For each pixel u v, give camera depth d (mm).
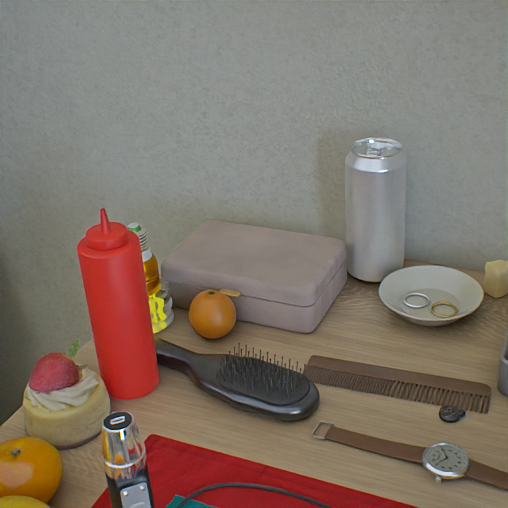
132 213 1163
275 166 1029
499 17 836
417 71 897
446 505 654
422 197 966
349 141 971
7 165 1219
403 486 674
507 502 653
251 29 955
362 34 903
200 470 702
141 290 749
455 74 882
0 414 1527
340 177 998
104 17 1029
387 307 904
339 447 718
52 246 1261
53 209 1223
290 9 924
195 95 1028
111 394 792
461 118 902
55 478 663
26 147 1187
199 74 1012
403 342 846
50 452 670
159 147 1089
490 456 698
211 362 806
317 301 860
